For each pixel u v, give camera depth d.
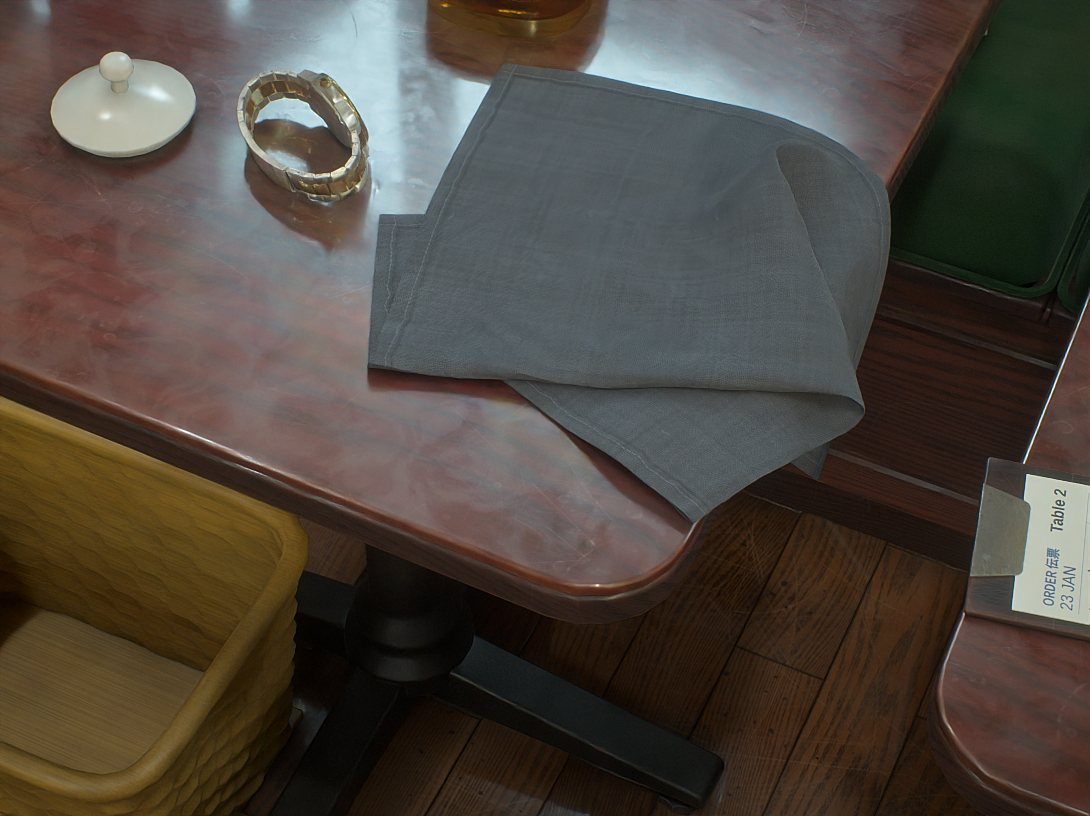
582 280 0.953
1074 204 1.393
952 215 1.350
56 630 1.589
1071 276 1.358
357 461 0.882
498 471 0.879
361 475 0.876
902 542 1.656
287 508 0.894
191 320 0.938
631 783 1.511
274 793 1.502
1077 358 0.927
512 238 0.973
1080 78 1.421
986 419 1.471
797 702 1.560
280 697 1.476
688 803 1.470
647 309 0.938
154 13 1.092
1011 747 0.787
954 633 0.824
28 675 1.561
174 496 1.429
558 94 1.048
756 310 0.923
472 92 1.050
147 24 1.086
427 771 1.516
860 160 1.015
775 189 0.952
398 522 0.862
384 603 1.456
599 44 1.078
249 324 0.937
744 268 0.938
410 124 1.033
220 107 1.040
